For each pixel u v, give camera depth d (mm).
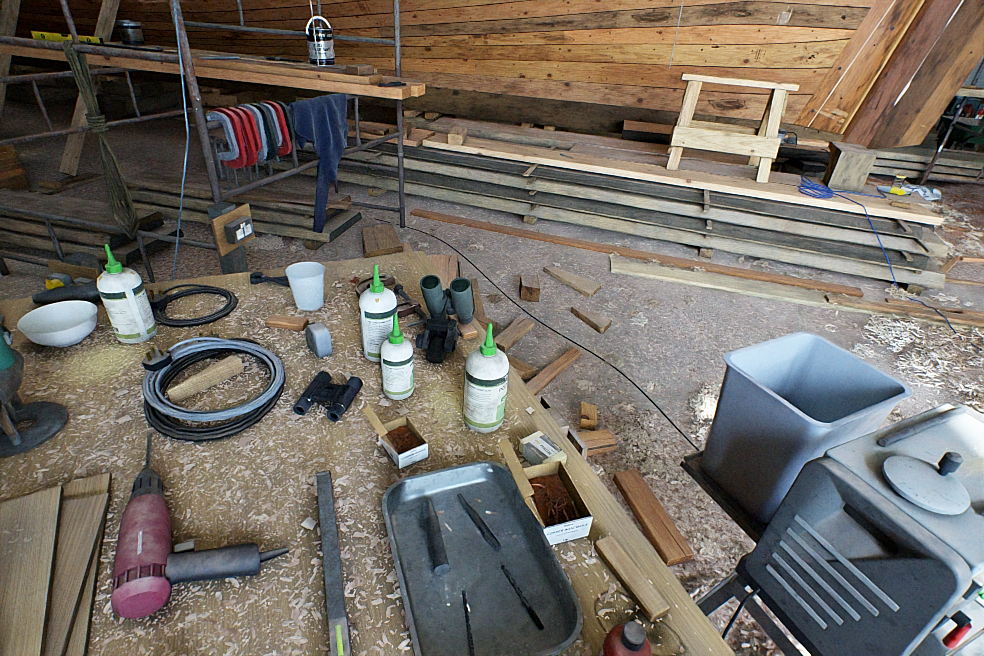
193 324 1354
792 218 4138
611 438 2392
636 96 5933
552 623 764
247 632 731
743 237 4204
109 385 1147
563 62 5864
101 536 830
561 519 887
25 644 668
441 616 763
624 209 4480
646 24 5418
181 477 949
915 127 5587
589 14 5382
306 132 3039
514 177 4684
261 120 2701
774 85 4285
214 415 1049
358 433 1070
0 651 659
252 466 981
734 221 4223
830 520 1021
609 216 4497
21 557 765
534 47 5764
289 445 1031
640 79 5824
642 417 2571
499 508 931
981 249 4815
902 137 5654
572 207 4569
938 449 1066
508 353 2989
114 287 1197
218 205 2478
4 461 955
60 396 1107
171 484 935
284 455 1007
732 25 5330
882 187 4409
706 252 4313
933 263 4112
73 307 1310
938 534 888
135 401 1110
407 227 4484
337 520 894
